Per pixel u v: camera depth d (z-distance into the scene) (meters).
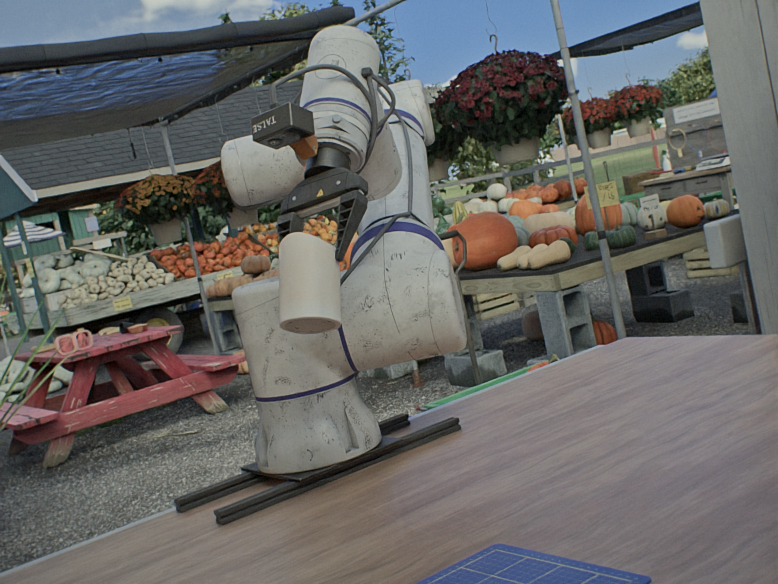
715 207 6.178
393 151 1.506
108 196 12.983
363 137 1.351
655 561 0.988
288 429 1.543
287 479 1.526
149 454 6.613
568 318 5.614
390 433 1.771
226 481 1.603
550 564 1.033
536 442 1.505
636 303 7.358
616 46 13.046
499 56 5.466
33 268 11.423
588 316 5.534
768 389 1.511
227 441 6.449
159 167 11.278
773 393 1.483
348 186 1.284
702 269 8.924
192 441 6.711
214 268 12.051
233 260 12.234
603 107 11.798
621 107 11.306
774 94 2.936
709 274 8.820
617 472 1.283
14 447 7.721
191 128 12.288
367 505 1.381
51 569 1.413
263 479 1.635
